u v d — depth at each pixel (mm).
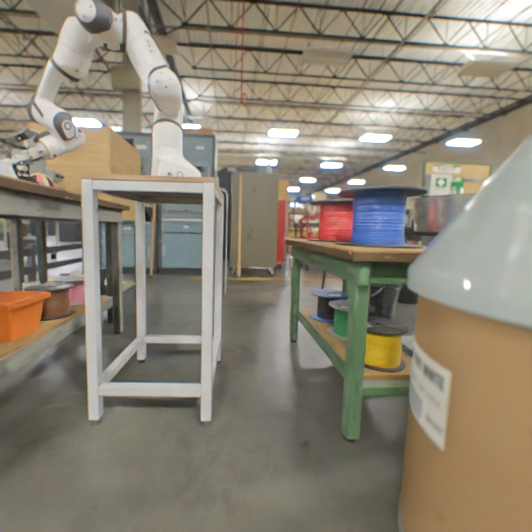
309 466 783
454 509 449
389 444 873
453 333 454
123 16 936
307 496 694
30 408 997
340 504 676
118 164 1903
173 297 2643
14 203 836
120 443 847
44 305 1238
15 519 622
